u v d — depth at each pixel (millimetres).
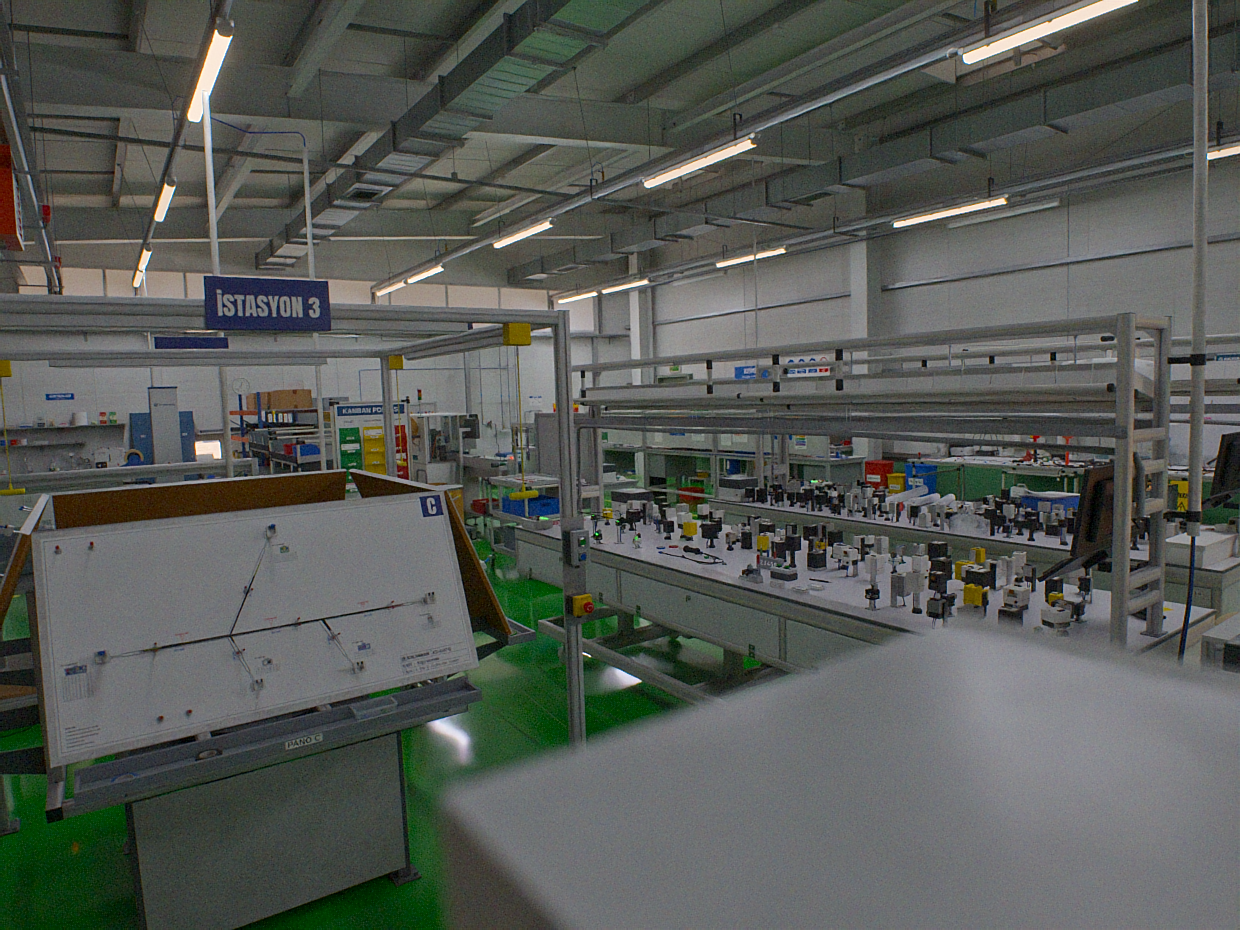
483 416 15942
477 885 182
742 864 164
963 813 180
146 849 2397
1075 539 2562
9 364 3198
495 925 175
